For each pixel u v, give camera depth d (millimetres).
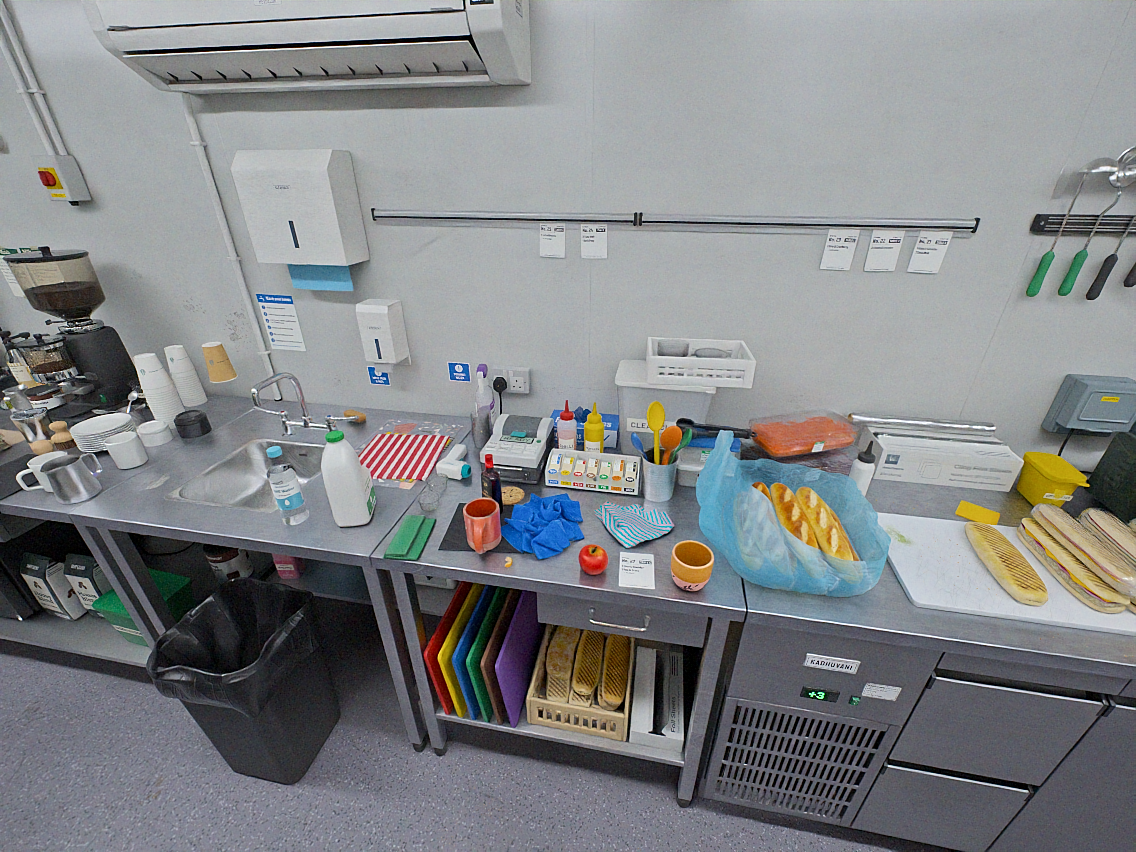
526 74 1266
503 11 1074
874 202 1299
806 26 1162
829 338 1480
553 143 1375
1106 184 1194
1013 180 1224
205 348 1754
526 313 1622
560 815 1462
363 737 1663
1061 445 1500
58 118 1609
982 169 1225
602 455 1447
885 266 1358
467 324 1679
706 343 1522
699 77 1245
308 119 1466
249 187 1453
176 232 1722
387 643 1369
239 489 1606
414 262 1612
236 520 1287
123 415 1670
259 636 1541
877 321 1433
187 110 1488
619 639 1638
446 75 1250
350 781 1543
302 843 1400
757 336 1517
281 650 1348
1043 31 1092
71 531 1956
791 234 1370
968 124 1190
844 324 1454
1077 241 1257
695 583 1038
